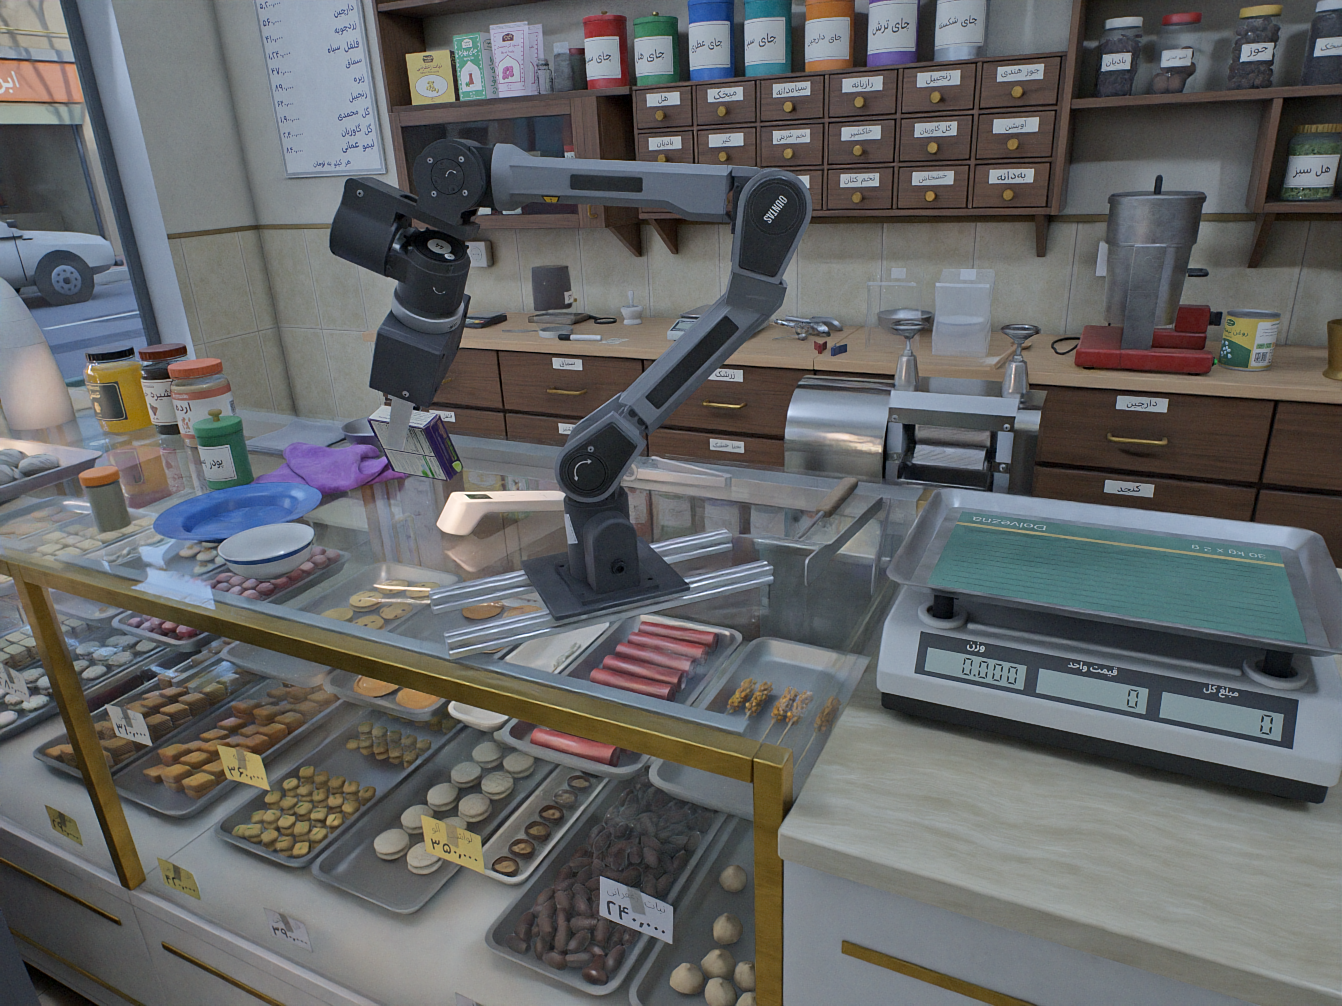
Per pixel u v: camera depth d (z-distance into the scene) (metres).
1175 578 0.745
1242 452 1.900
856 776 0.717
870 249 2.526
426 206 0.754
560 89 2.594
